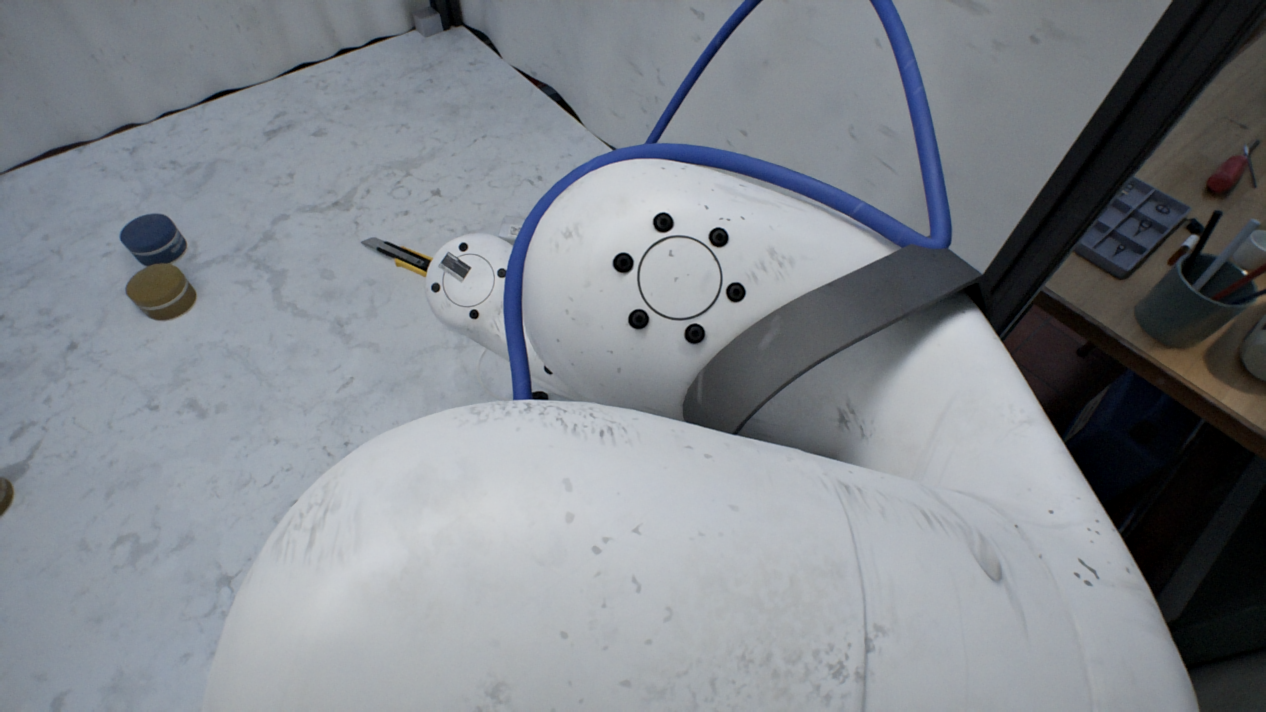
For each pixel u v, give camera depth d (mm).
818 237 192
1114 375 1832
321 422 760
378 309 859
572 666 89
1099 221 937
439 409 775
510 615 90
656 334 181
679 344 182
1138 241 933
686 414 191
